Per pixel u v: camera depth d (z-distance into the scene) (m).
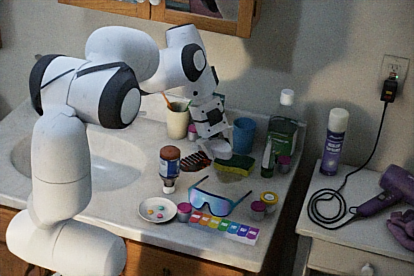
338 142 1.957
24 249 1.343
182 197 1.868
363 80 1.936
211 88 1.689
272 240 1.926
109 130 2.132
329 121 1.941
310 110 2.039
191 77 1.581
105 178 2.142
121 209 1.810
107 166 2.150
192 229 1.759
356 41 1.883
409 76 1.888
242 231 1.724
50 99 1.235
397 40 1.846
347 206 1.911
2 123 2.126
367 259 1.818
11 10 2.189
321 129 2.061
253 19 1.840
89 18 2.113
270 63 2.000
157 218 1.781
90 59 1.268
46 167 1.211
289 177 1.974
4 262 1.994
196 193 1.816
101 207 1.812
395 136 1.996
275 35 1.949
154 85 1.606
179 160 1.821
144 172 1.960
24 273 1.983
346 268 1.856
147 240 1.743
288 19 1.912
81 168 1.234
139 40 1.321
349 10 1.844
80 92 1.210
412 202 1.896
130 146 2.090
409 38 1.833
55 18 2.152
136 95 1.229
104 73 1.222
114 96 1.194
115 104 1.195
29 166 2.101
